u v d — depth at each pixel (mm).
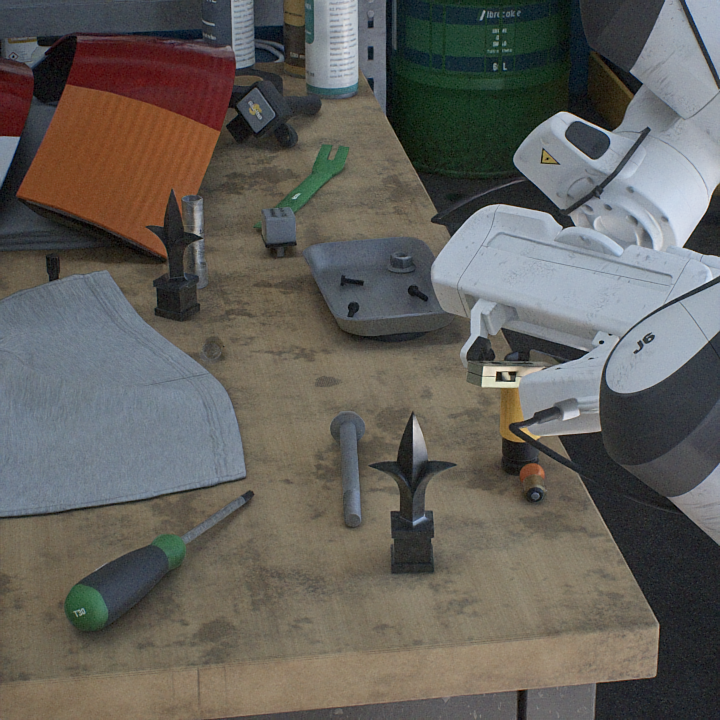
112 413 1588
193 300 1780
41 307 1749
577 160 1457
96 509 1473
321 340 1733
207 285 1840
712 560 3112
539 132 1464
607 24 1413
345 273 1842
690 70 1412
